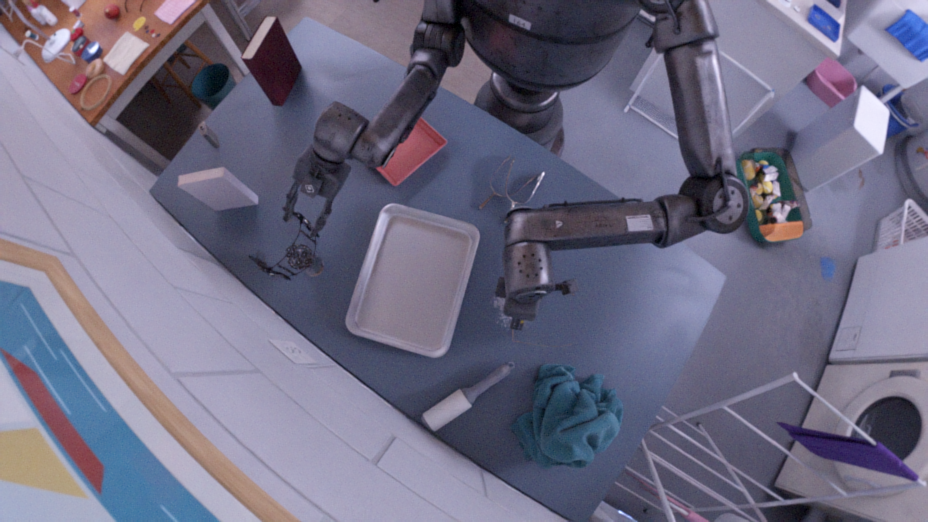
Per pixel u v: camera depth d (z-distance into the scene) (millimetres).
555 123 1283
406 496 470
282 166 1064
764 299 1771
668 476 1582
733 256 1825
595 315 969
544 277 602
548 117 1244
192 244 941
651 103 2027
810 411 1580
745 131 2000
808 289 1780
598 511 1241
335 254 1005
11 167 386
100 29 1297
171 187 1053
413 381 934
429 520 439
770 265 1813
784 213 1791
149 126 2012
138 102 2057
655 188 1907
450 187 1047
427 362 944
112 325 324
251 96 1122
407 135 734
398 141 717
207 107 2030
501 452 894
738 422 1630
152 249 638
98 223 515
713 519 1519
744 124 1703
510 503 730
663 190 1905
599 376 921
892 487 622
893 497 918
